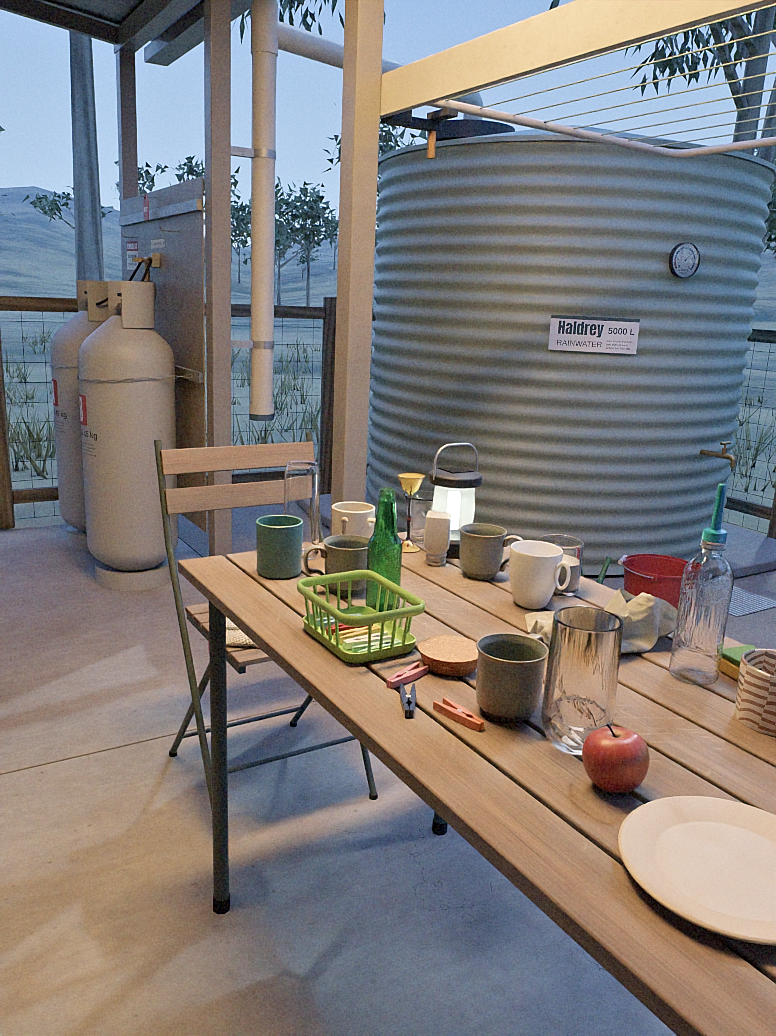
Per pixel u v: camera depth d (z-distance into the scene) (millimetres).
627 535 3609
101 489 3264
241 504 2038
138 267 3600
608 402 3422
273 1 2915
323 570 1485
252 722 2395
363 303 2224
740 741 953
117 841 1847
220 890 1631
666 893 676
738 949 640
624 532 3607
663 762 901
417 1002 1456
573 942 1612
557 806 813
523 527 3607
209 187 2984
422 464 3792
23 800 1976
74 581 3466
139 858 1795
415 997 1467
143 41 3654
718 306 3499
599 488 3519
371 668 1106
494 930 1636
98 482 3262
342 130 2141
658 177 3220
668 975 608
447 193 3454
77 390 3658
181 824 1918
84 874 1736
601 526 3564
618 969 625
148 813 1952
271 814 1973
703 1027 564
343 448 2309
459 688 1055
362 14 2026
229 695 2549
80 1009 1405
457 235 3461
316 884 1743
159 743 2259
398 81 2037
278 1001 1444
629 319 3336
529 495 3564
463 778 854
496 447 3545
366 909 1677
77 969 1489
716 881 701
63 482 3807
